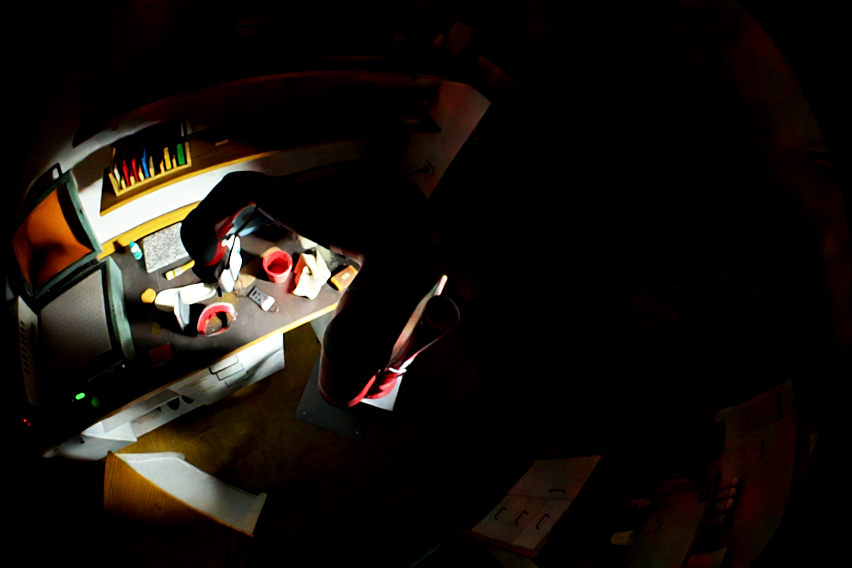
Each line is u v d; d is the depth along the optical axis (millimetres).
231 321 963
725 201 2307
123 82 332
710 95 1488
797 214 962
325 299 1170
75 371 451
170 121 637
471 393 2237
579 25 1191
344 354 412
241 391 1566
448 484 1833
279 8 547
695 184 2570
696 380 1926
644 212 3282
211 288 966
